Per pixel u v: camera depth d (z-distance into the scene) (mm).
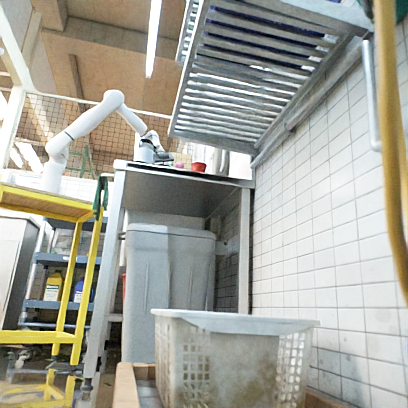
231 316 733
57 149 1788
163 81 4979
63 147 1800
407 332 633
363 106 849
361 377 736
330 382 838
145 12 3849
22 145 5874
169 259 1480
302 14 822
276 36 986
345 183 880
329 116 1001
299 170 1141
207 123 1373
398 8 753
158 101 5460
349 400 764
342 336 816
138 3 3741
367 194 792
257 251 1421
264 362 745
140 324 1397
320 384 877
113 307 2682
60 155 1817
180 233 1503
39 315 2628
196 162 1665
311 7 812
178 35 4138
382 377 679
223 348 732
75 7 3842
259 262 1384
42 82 3920
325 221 948
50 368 1526
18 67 2963
